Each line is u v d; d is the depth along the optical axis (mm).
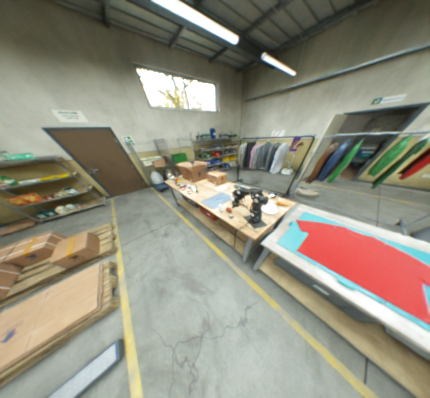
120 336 910
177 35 2170
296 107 3275
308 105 3084
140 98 2585
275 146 2077
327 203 2336
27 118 1898
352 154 1398
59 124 2114
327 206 2081
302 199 2345
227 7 1800
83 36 1833
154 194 3253
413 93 2068
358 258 658
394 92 2183
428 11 1698
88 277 1167
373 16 1974
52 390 725
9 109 1773
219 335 882
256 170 4711
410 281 548
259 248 1524
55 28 1678
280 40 2556
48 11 1595
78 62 1919
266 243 796
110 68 2141
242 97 4168
